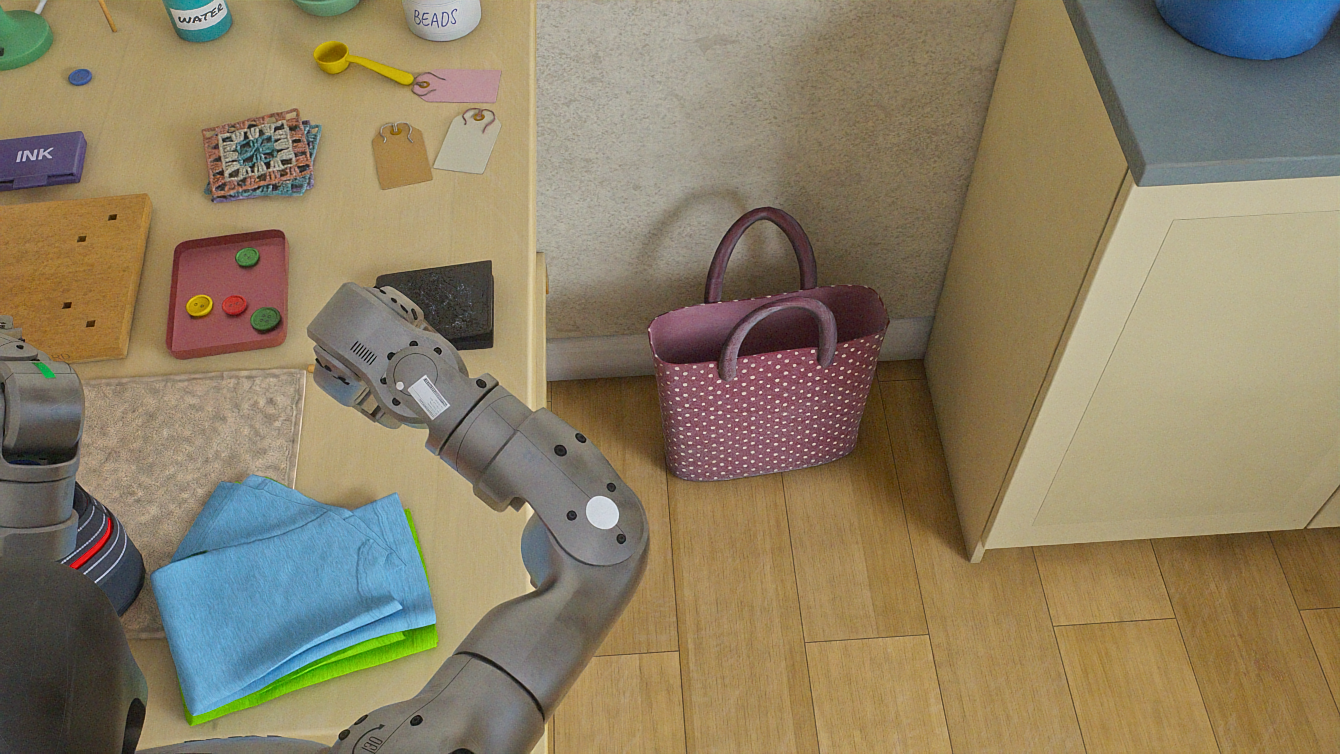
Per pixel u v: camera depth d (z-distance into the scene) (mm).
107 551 904
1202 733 1763
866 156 1774
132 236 1164
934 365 2074
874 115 1711
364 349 730
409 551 976
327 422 1060
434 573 974
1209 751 1747
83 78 1323
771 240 1908
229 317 1125
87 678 473
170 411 1065
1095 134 1303
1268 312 1406
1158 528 1826
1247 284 1361
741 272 1966
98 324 1102
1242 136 1194
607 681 1821
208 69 1334
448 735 619
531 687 658
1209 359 1475
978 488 1845
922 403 2106
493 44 1352
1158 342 1440
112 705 483
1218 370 1495
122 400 1073
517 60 1336
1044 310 1499
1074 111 1360
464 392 730
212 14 1339
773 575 1919
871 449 2052
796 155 1764
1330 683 1804
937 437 2065
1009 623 1866
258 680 907
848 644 1850
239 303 1130
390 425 937
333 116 1287
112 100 1307
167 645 941
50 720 450
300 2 1344
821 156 1768
